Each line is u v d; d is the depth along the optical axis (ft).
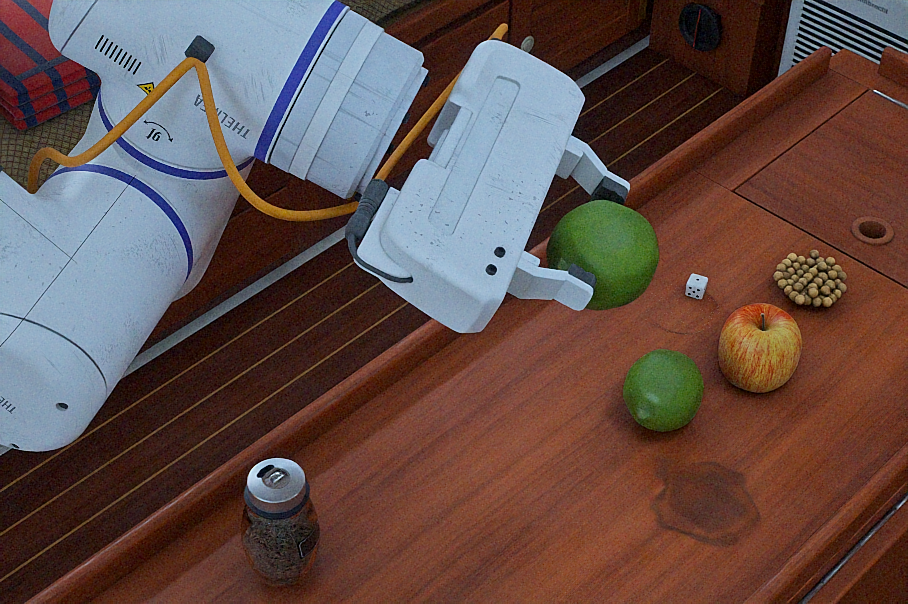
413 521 4.069
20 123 6.912
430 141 3.140
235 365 7.875
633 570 3.971
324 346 7.985
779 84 5.340
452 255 2.815
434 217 2.867
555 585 3.932
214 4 2.844
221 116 2.910
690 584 3.943
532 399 4.390
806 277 4.682
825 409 4.387
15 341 2.720
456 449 4.250
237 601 3.876
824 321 4.643
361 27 2.931
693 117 9.454
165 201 3.040
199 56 2.818
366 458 4.220
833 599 3.993
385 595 3.899
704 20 9.485
